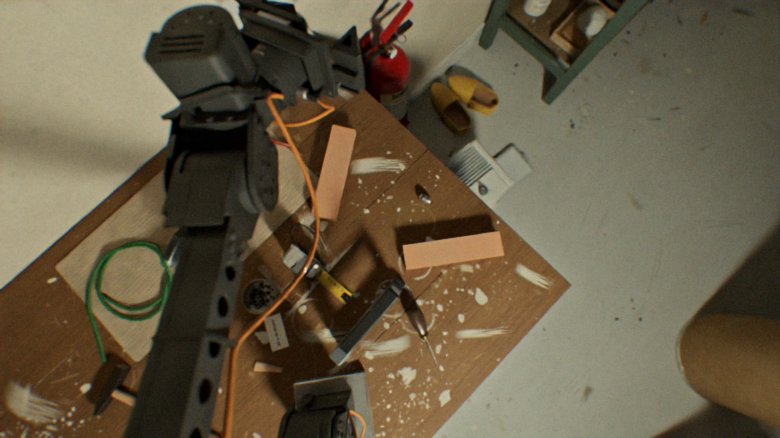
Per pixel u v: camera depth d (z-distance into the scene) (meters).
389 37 0.875
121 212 0.700
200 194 0.244
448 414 0.639
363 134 0.725
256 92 0.271
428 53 1.403
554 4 1.483
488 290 0.673
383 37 0.873
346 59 0.342
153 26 0.532
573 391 1.466
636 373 1.475
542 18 1.473
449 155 1.632
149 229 0.694
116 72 0.541
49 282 0.683
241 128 0.271
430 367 0.652
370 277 0.679
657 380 1.470
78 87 0.516
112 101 0.571
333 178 0.682
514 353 1.492
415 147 0.719
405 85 1.038
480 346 0.657
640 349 1.490
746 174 1.605
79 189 0.650
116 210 0.704
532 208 1.590
